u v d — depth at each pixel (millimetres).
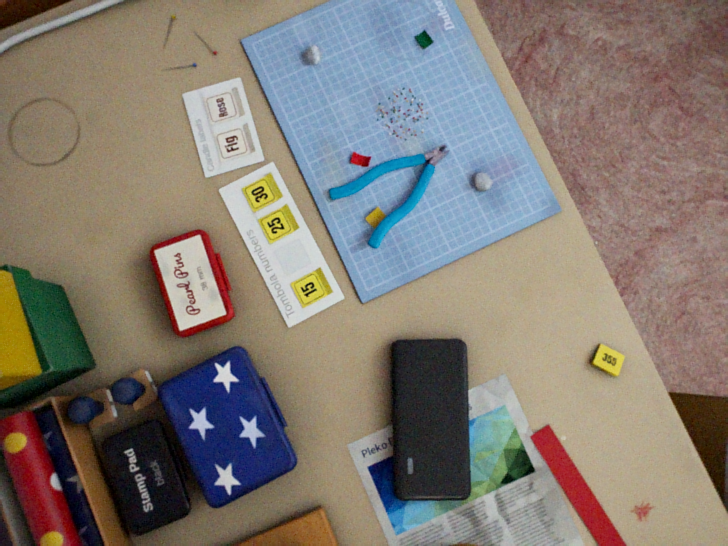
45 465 582
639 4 1470
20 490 571
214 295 632
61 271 658
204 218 664
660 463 632
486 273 656
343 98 676
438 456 617
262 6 693
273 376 644
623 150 1427
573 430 636
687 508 626
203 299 631
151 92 681
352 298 653
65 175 670
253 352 647
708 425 1049
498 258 658
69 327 624
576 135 1432
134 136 675
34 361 534
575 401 639
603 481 630
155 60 686
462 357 628
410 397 624
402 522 625
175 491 612
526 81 1448
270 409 606
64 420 595
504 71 683
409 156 661
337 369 644
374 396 641
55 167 671
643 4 1470
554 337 647
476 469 631
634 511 626
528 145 669
